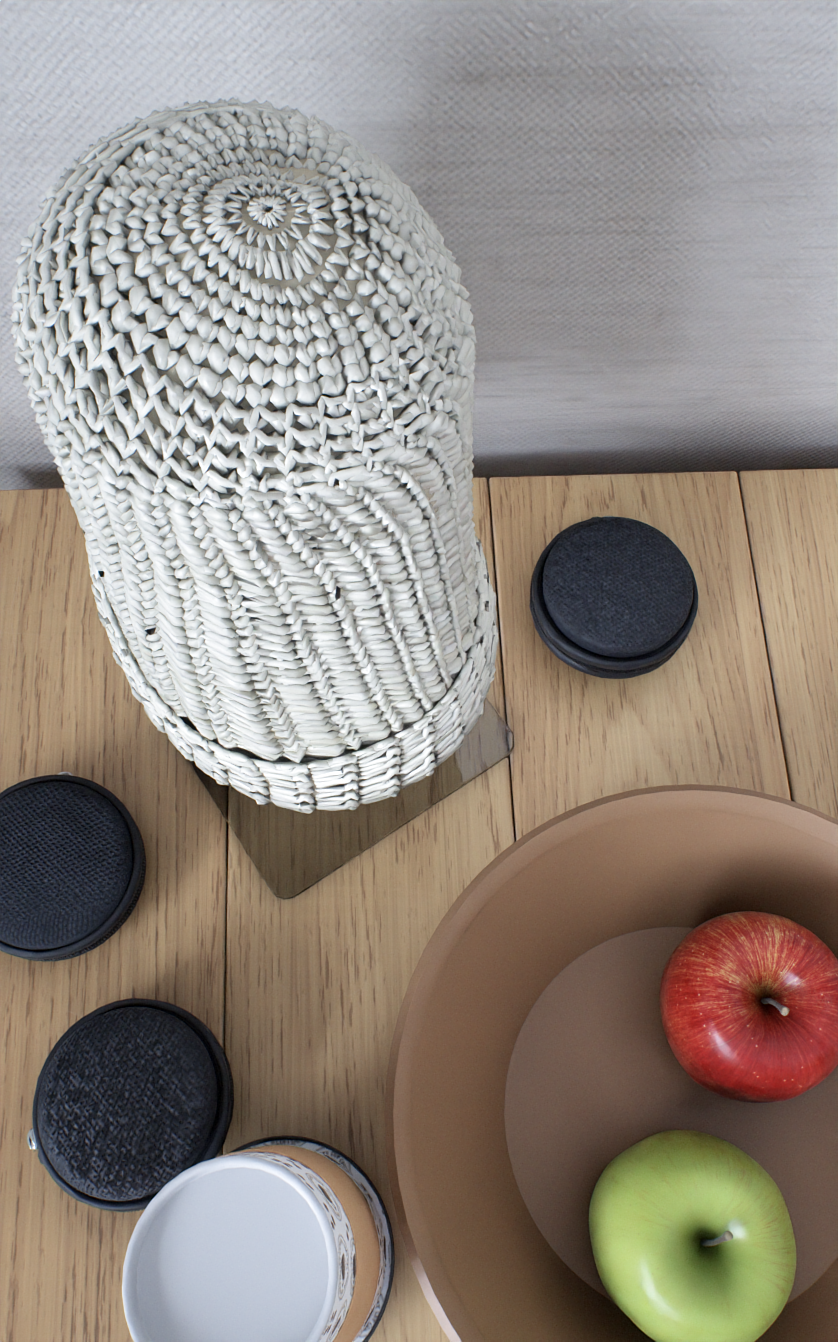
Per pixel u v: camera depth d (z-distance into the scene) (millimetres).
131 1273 337
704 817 492
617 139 435
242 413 277
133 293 279
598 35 393
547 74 406
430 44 393
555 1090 495
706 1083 472
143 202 289
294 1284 340
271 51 392
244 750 413
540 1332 435
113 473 286
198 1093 457
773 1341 455
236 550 295
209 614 325
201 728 391
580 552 549
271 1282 340
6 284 491
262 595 315
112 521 304
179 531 290
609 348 551
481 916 474
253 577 307
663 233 482
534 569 570
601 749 561
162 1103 454
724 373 574
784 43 399
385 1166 490
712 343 552
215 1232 345
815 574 599
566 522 606
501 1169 477
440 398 297
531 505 609
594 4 382
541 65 403
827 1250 476
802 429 625
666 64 405
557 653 559
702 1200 423
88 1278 471
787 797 555
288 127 303
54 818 504
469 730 438
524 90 412
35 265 295
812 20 391
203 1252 343
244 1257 343
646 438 626
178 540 298
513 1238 461
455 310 304
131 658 416
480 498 609
